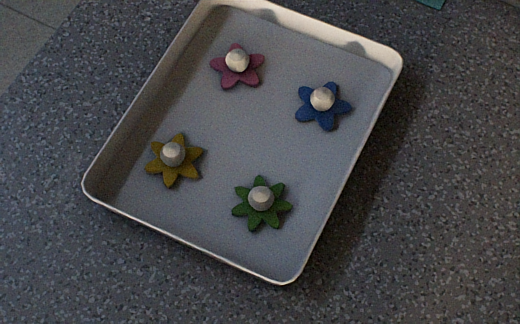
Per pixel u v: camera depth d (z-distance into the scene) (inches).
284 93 22.52
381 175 21.41
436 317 19.58
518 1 23.58
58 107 22.55
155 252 20.47
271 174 21.34
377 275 20.10
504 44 23.34
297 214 20.78
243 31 23.54
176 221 20.74
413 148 21.77
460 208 20.92
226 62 22.41
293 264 20.09
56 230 20.80
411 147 21.79
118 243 20.60
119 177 21.36
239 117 22.17
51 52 23.43
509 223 20.71
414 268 20.17
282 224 20.66
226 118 22.16
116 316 19.70
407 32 23.59
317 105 21.65
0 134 22.16
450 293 19.85
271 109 22.28
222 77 22.57
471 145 21.79
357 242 20.52
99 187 21.07
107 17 24.00
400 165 21.54
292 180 21.24
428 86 22.70
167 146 20.89
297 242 20.42
